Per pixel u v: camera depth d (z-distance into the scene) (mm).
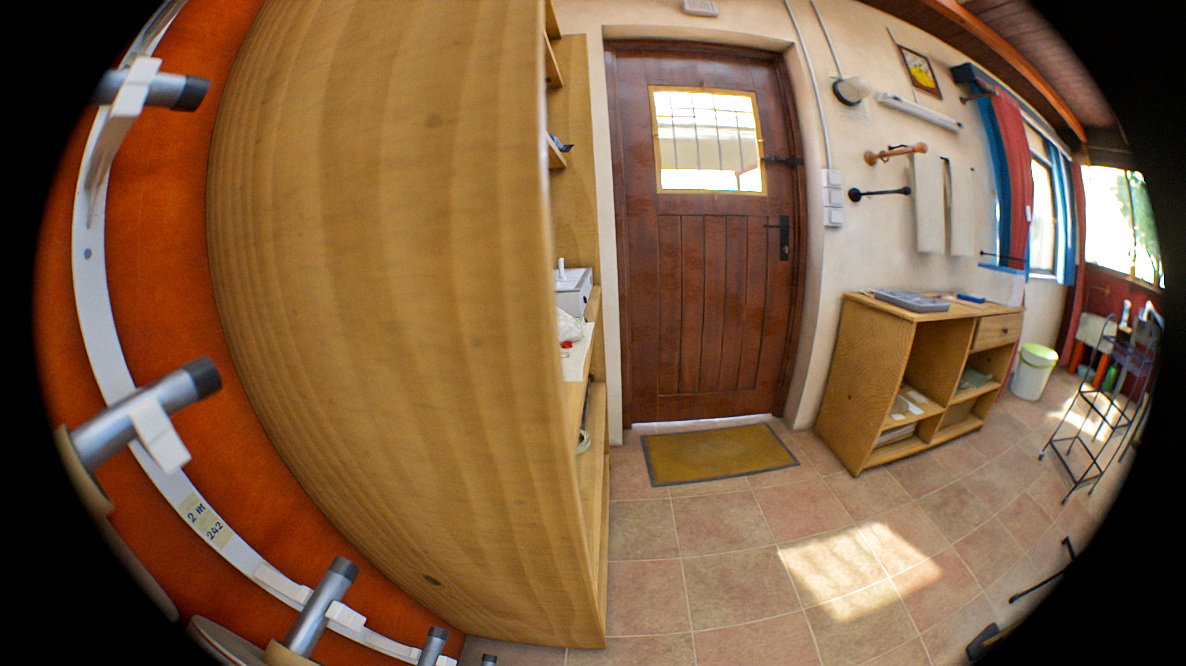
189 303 171
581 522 257
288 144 164
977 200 1013
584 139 927
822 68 925
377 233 183
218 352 206
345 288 195
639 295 1417
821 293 1213
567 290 643
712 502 1020
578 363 438
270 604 110
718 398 1549
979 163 944
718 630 470
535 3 136
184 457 71
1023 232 802
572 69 854
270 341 211
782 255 1339
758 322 1441
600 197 1148
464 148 168
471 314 196
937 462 878
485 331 199
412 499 253
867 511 780
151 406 60
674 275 1396
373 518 274
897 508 735
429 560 297
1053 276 1081
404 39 142
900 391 1107
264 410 237
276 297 199
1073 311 883
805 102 1025
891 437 1021
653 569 740
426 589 341
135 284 101
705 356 1495
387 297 195
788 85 1076
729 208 1299
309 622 85
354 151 168
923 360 1062
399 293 194
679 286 1408
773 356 1477
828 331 1258
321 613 104
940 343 963
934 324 1004
